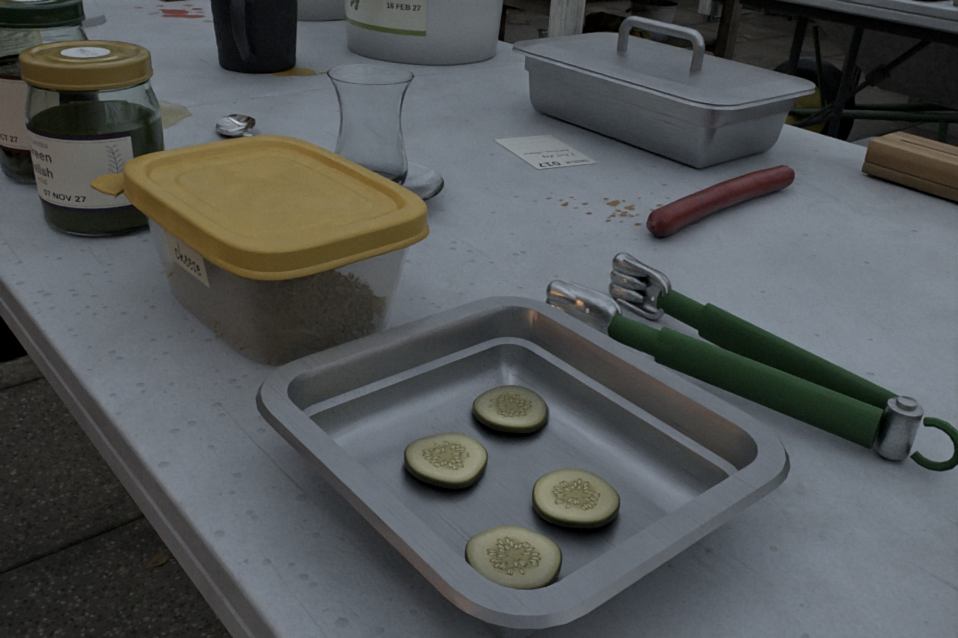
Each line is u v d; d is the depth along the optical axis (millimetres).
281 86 944
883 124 3819
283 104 884
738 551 354
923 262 623
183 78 951
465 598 271
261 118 838
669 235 640
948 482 401
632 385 399
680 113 754
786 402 427
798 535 364
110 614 1240
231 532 347
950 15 1767
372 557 339
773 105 780
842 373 432
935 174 738
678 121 763
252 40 964
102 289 518
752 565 347
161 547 1359
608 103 819
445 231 623
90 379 435
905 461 414
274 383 369
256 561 334
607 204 688
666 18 4304
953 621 327
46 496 1446
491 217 651
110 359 452
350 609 316
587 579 281
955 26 1766
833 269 603
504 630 294
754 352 467
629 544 296
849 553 356
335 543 345
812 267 604
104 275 534
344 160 513
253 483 373
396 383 409
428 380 420
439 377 424
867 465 409
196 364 452
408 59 1065
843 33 2777
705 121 739
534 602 271
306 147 531
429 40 1053
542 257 594
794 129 910
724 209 693
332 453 330
